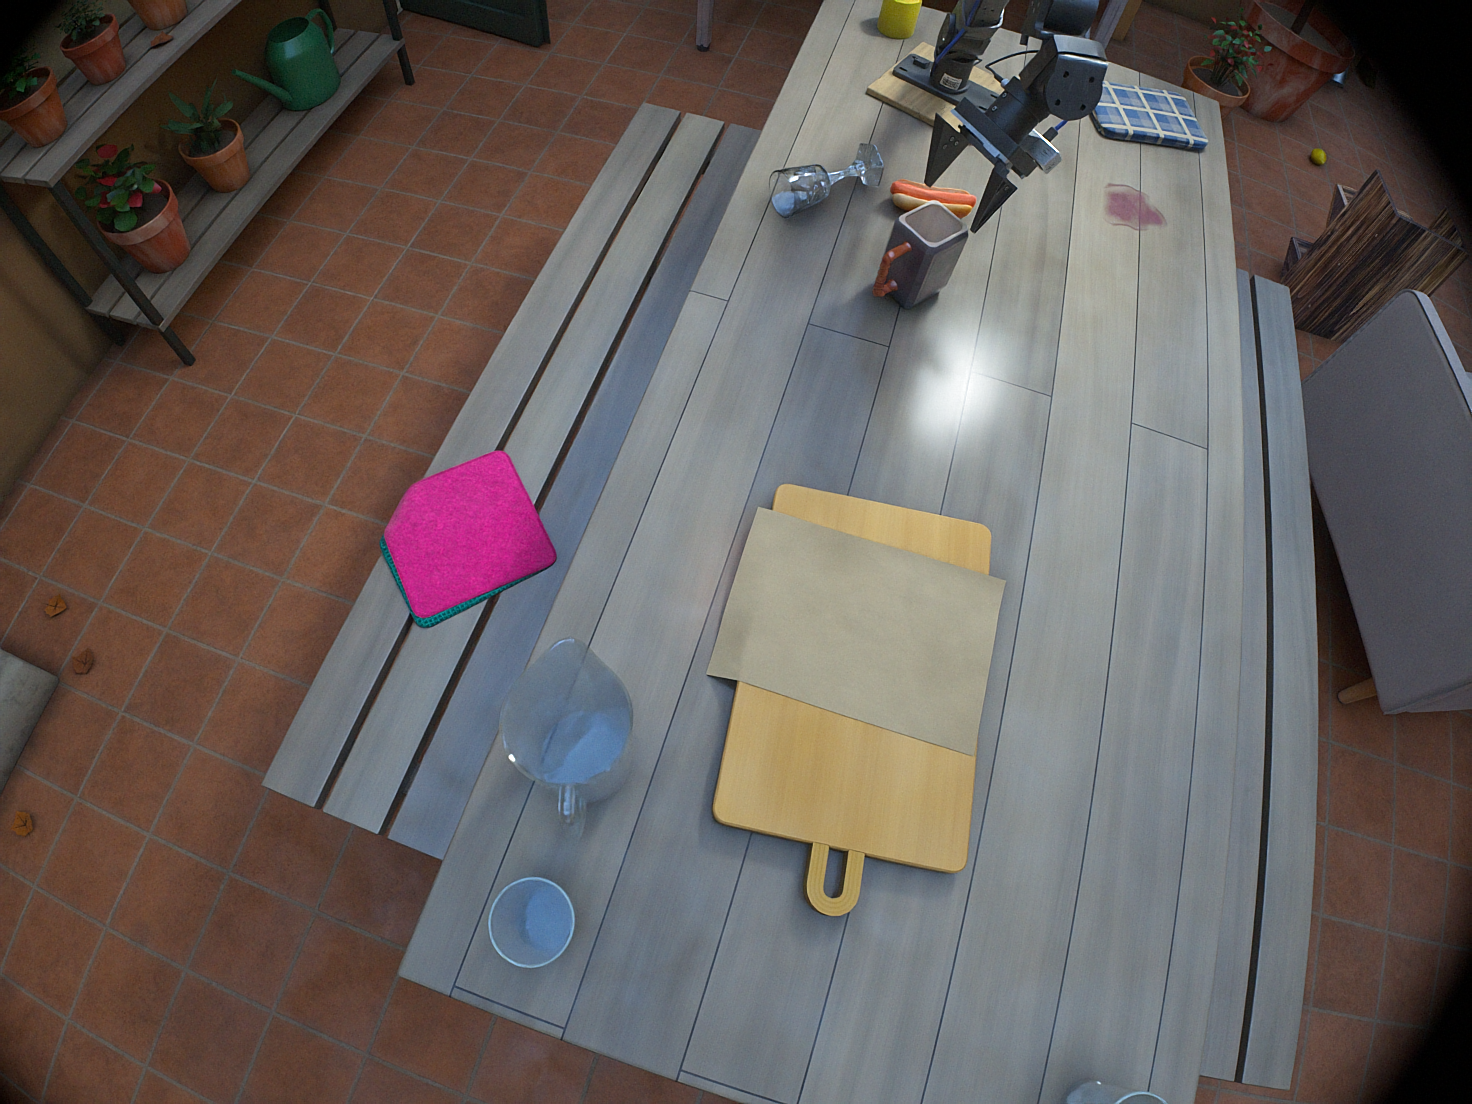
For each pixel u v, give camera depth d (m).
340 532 1.686
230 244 1.833
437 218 2.073
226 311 1.925
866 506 0.880
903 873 0.744
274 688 1.542
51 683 1.498
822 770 0.759
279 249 2.016
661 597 0.848
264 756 1.487
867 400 0.964
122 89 1.391
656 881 0.733
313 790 1.037
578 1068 1.298
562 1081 1.288
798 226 1.080
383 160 2.167
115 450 1.750
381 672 1.112
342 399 1.825
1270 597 1.221
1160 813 0.773
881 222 1.091
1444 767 1.559
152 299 1.738
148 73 1.411
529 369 1.328
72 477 1.717
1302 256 2.037
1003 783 0.782
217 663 1.557
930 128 1.186
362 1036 1.299
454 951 0.700
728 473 0.914
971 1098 0.664
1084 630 0.852
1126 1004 0.698
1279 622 1.195
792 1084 0.666
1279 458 1.326
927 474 0.924
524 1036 1.315
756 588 0.834
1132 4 2.479
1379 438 1.414
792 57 2.434
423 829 1.025
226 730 1.503
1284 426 1.357
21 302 1.565
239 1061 1.267
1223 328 1.048
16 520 1.667
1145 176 1.174
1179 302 1.062
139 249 1.667
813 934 0.719
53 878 1.366
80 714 1.498
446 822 1.030
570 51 2.405
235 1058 1.268
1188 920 0.731
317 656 1.573
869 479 0.918
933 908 0.731
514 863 0.734
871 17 1.314
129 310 1.723
